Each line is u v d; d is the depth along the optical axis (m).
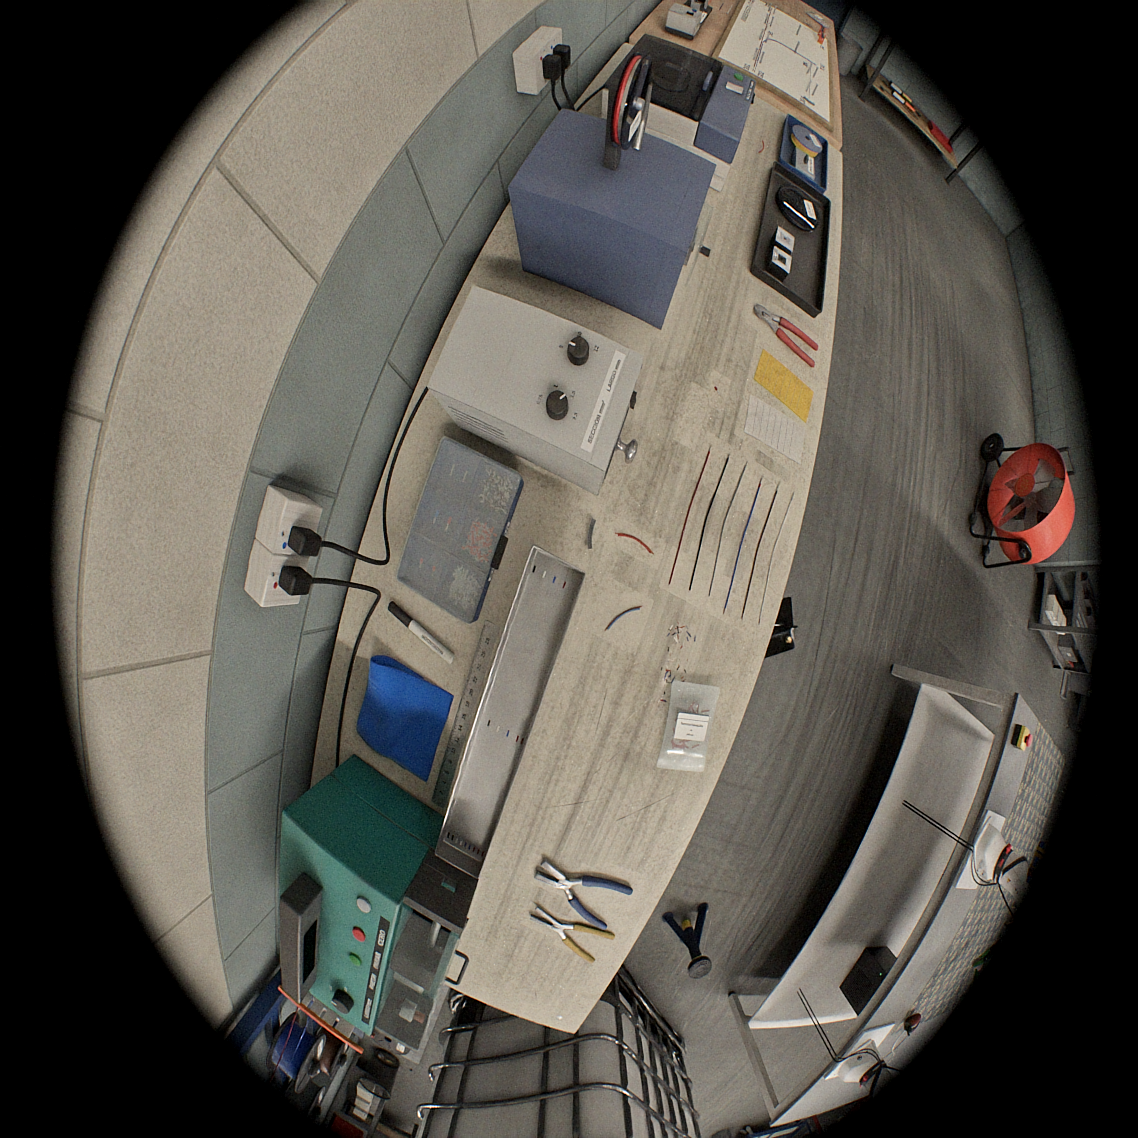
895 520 1.520
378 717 0.583
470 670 0.612
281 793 0.512
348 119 0.233
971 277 1.581
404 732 0.603
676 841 0.603
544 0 0.343
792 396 0.624
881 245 1.574
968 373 1.550
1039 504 1.011
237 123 0.126
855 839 1.470
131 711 0.183
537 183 0.433
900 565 1.513
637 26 0.681
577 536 0.619
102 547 0.140
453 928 0.389
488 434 0.561
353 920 0.368
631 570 0.617
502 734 0.533
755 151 0.646
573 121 0.438
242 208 0.181
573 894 0.597
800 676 1.501
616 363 0.459
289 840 0.372
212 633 0.311
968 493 1.525
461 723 0.609
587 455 0.456
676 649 0.613
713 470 0.621
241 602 0.358
